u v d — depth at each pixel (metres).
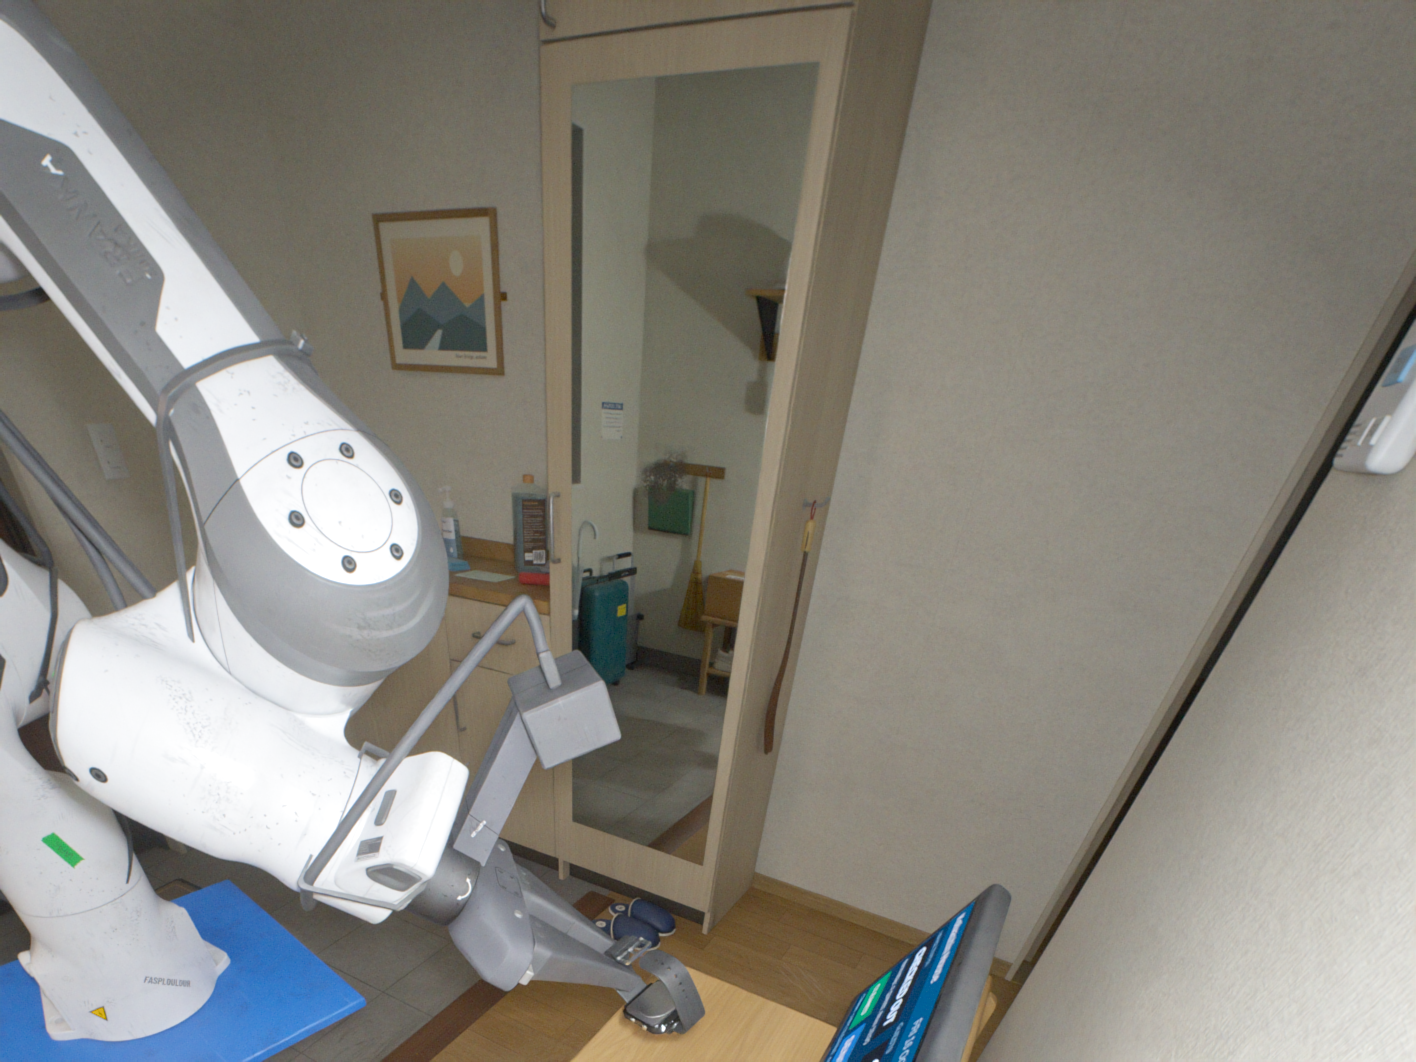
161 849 2.396
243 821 0.323
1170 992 0.440
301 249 1.847
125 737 0.287
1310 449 1.185
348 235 1.767
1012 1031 0.957
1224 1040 0.340
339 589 0.255
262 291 1.855
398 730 2.325
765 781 2.100
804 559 1.563
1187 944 0.447
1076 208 1.153
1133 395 1.264
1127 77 1.037
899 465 1.518
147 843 2.363
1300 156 1.003
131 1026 0.649
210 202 1.668
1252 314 1.128
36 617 0.474
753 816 2.140
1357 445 0.437
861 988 2.081
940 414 1.426
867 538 1.639
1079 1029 0.620
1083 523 1.420
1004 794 1.845
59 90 0.204
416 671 2.124
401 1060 1.741
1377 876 0.269
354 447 0.250
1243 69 0.979
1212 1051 0.347
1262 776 0.440
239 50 1.577
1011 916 2.044
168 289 0.221
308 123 1.642
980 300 1.287
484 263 1.651
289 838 0.337
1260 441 1.217
